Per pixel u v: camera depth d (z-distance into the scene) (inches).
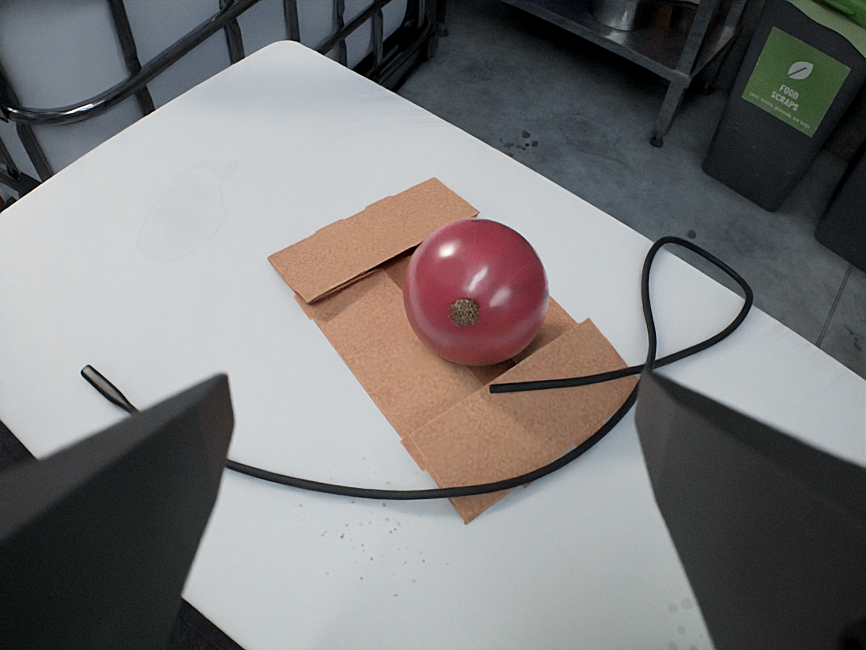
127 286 15.80
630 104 68.82
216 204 17.58
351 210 17.69
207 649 10.94
